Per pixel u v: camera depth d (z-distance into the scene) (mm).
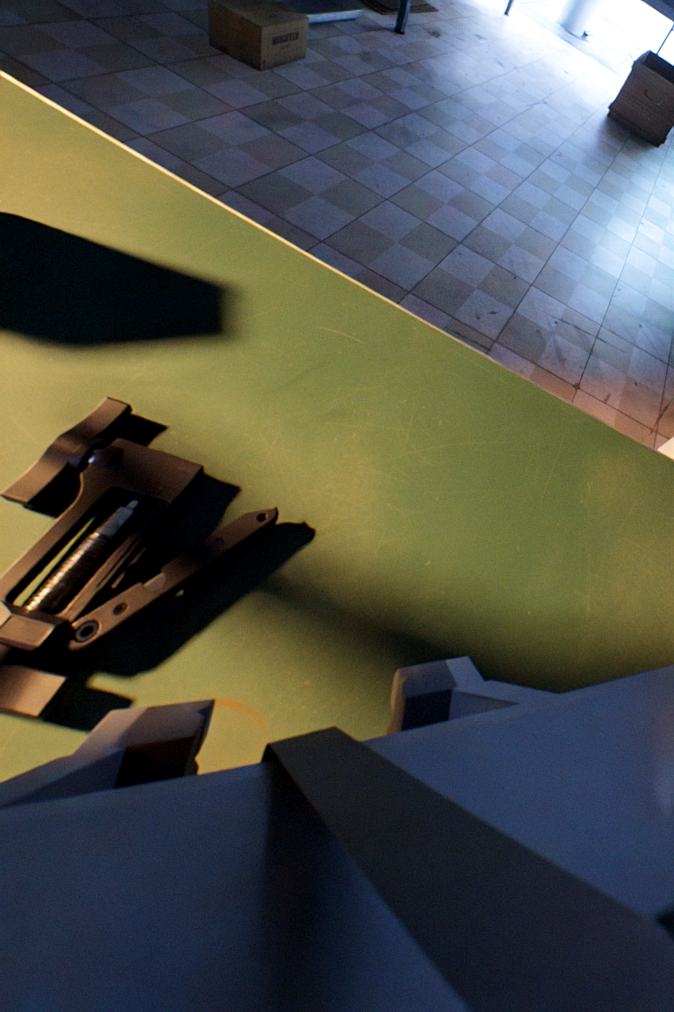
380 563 256
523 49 3344
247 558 229
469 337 1328
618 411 1407
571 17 4241
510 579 282
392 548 264
